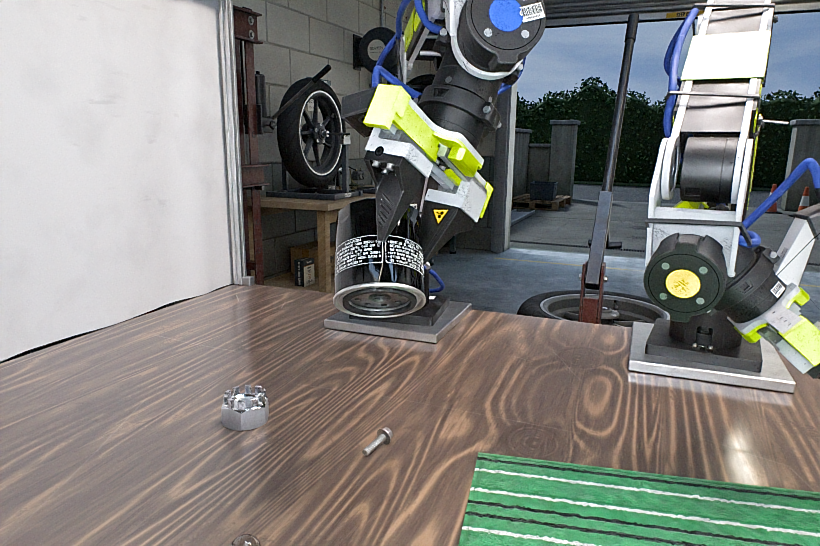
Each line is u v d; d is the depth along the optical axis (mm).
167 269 1102
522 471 553
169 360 829
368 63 4246
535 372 801
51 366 802
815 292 4315
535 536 462
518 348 894
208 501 508
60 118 871
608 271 4936
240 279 1254
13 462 565
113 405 688
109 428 633
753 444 616
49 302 885
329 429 637
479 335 951
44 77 842
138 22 982
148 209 1039
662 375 796
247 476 547
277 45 3492
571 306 2424
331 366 814
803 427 654
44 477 541
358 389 740
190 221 1134
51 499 509
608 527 474
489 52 436
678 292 495
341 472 555
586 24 5023
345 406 692
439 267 5013
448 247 5959
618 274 4828
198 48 1109
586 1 4997
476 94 493
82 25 887
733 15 621
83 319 938
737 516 490
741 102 537
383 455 586
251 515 490
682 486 532
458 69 493
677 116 549
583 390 745
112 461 569
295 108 3086
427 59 786
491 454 582
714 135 708
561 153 10777
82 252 924
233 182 1210
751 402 716
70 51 874
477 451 596
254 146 2842
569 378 782
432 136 482
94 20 903
